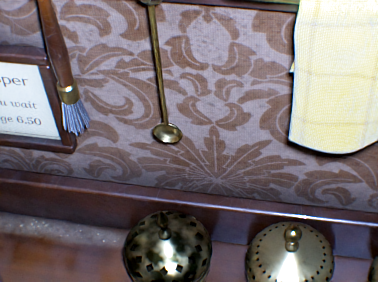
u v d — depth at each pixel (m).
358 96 0.514
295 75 0.519
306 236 0.720
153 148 0.780
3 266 0.842
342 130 0.541
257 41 0.624
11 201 0.860
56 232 0.867
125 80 0.700
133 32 0.646
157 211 0.814
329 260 0.712
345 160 0.736
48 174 0.828
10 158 0.849
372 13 0.451
